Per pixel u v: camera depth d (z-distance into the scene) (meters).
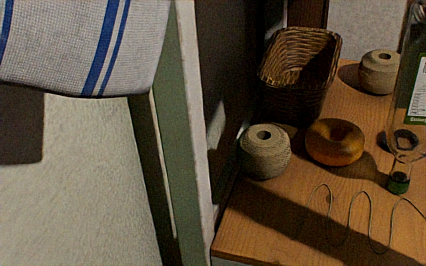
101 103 0.479
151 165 0.626
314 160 0.790
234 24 0.911
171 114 0.514
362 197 0.724
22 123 0.369
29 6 0.224
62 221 0.443
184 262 0.689
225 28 0.858
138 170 0.589
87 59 0.253
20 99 0.362
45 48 0.238
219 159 0.957
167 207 0.709
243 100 1.082
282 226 0.692
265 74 0.850
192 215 0.614
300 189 0.744
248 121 0.883
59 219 0.438
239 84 1.023
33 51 0.235
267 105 0.860
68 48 0.244
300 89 0.786
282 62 0.961
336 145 0.755
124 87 0.286
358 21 1.005
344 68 0.989
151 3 0.271
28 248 0.400
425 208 0.701
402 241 0.660
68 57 0.247
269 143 0.724
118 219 0.556
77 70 0.254
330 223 0.691
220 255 0.673
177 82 0.484
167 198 0.703
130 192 0.577
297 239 0.673
